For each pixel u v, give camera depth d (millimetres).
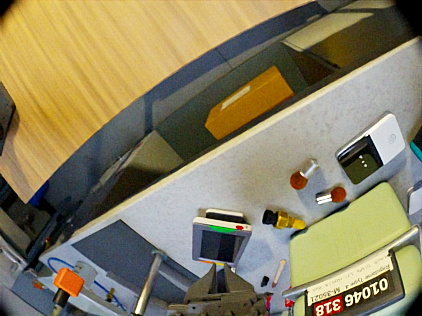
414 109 186
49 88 238
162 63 205
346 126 228
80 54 207
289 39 719
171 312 153
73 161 1627
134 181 888
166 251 439
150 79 217
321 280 231
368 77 188
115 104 240
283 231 346
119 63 210
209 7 166
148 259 470
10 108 257
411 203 251
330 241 268
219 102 1016
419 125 195
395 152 214
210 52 1021
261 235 360
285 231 346
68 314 1568
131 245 447
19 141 310
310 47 473
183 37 187
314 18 812
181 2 166
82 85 231
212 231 330
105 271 599
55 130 278
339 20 504
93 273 603
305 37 590
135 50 200
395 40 168
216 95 998
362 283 170
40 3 166
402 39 158
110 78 222
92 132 268
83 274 571
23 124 284
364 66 186
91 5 172
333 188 281
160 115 1272
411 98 181
